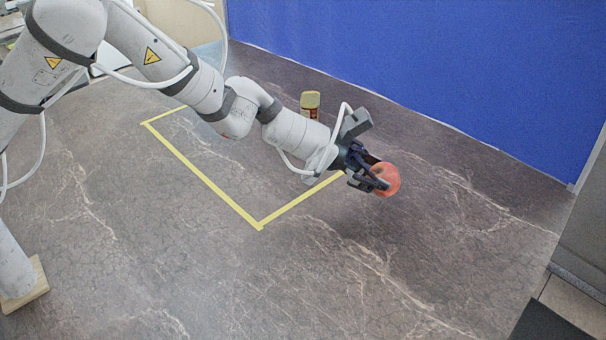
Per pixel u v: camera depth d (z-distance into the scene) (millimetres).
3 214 816
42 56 329
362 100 1288
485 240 775
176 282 691
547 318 1330
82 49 348
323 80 1418
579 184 871
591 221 1349
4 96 346
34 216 817
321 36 1399
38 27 303
